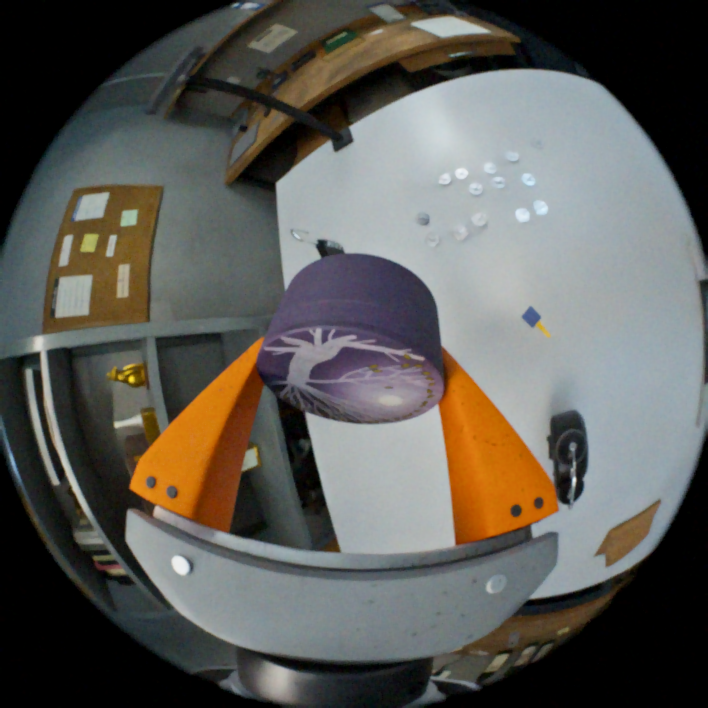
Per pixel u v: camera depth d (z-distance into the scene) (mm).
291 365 95
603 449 217
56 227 279
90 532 224
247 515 920
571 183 210
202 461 63
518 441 72
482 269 346
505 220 307
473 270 356
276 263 1225
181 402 802
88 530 219
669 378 114
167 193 735
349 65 419
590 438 238
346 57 416
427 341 85
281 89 651
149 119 494
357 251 492
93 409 494
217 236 962
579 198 209
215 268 959
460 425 83
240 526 876
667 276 101
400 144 393
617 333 207
